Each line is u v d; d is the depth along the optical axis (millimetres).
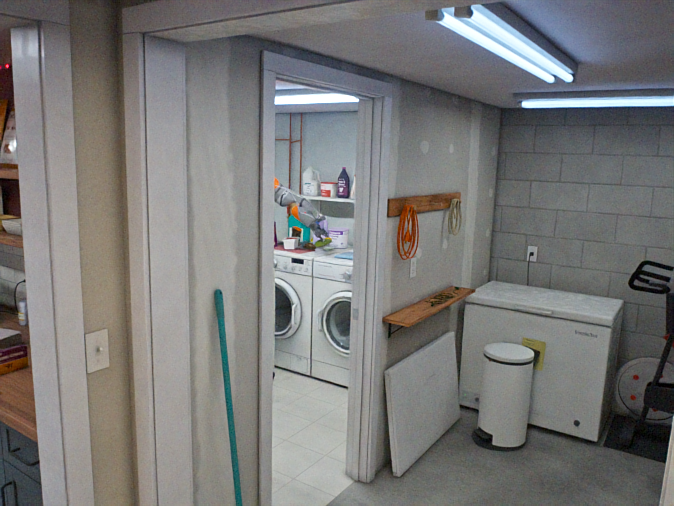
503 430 3406
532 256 4178
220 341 1913
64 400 1462
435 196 3300
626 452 3412
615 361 3790
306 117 5180
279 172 5442
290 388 4247
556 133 3978
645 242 3748
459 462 3264
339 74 2333
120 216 1560
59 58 1341
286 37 1908
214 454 1999
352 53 2168
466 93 3334
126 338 1625
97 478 1596
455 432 3628
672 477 848
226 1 1228
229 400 1934
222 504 2067
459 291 3593
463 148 3632
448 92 3315
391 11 1131
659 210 3676
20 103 1386
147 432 1601
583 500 2913
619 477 3137
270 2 1161
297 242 4663
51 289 1414
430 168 3242
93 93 1446
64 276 1422
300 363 4488
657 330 3773
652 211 3700
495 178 4246
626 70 2326
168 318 1595
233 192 1922
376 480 3058
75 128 1417
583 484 3062
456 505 2851
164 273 1564
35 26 1306
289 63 2058
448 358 3677
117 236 1560
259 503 2245
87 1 1400
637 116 3678
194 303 1833
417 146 3066
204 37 1436
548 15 1510
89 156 1459
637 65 2200
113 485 1646
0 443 1874
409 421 3193
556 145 3989
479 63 2297
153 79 1455
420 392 3319
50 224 1385
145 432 1606
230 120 1869
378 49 2072
